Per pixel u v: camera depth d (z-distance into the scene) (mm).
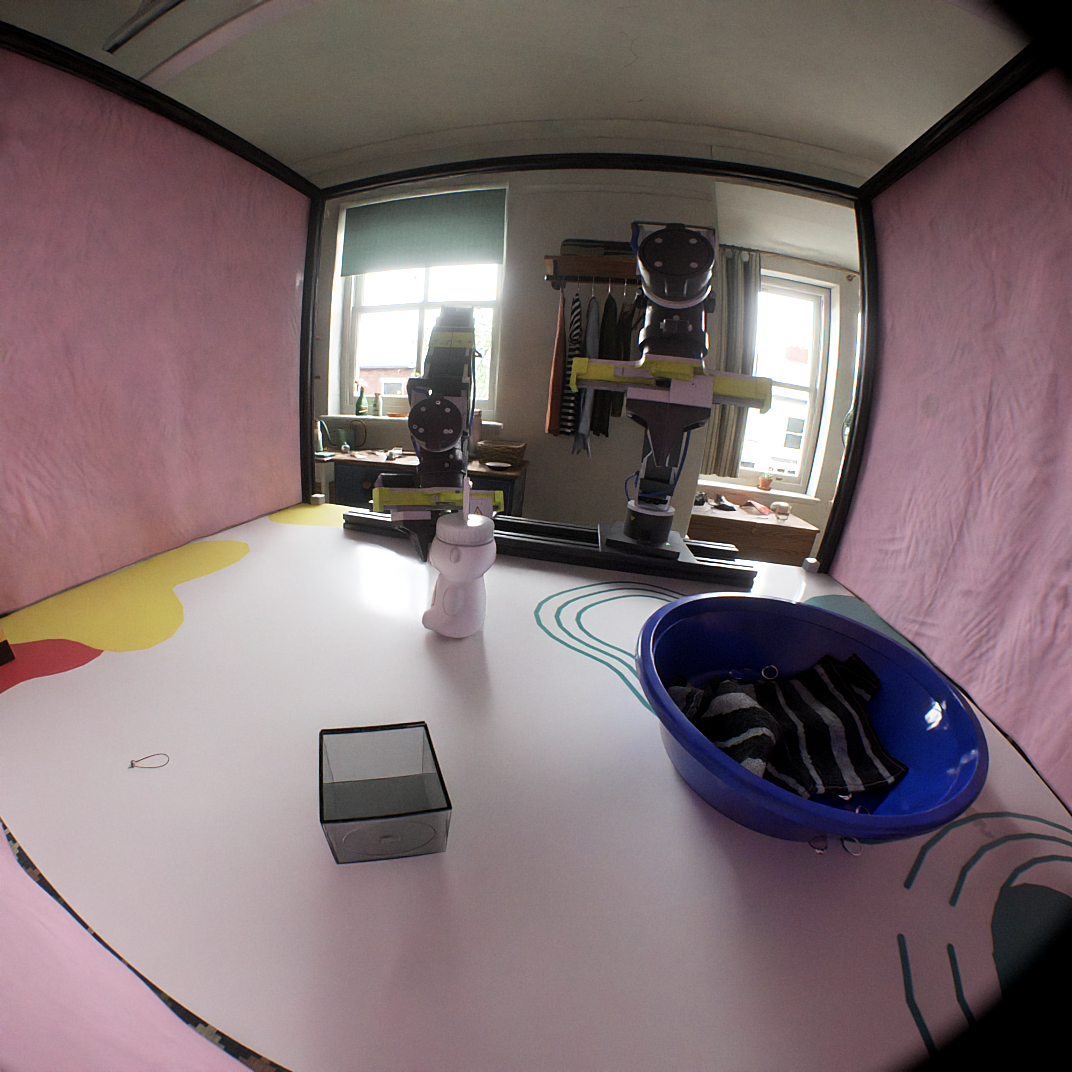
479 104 1285
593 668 426
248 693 354
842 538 638
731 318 2011
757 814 175
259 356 843
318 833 213
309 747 297
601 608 569
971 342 279
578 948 130
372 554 750
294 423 1009
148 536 646
